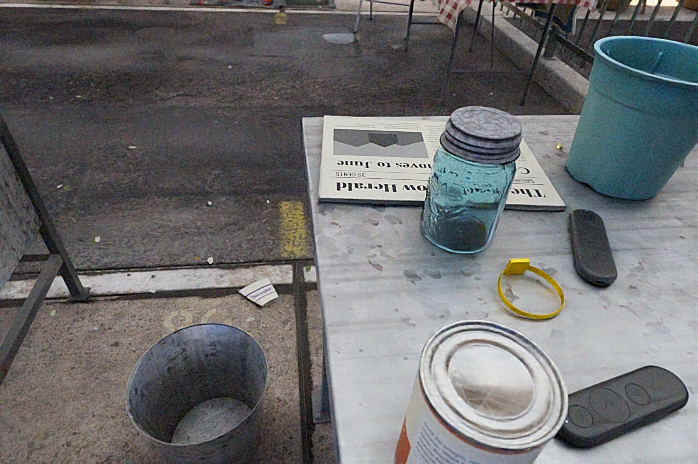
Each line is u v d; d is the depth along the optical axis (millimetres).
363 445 318
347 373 361
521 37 3331
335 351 377
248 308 1404
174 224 1696
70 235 1620
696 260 490
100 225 1670
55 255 1272
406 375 363
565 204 559
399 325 401
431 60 3230
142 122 2296
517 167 604
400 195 540
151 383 982
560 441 328
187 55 3055
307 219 1760
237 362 1075
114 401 1151
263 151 2138
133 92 2564
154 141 2156
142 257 1553
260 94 2632
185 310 1387
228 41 3318
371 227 505
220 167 2013
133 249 1581
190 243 1620
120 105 2430
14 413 1114
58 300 1391
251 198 1847
